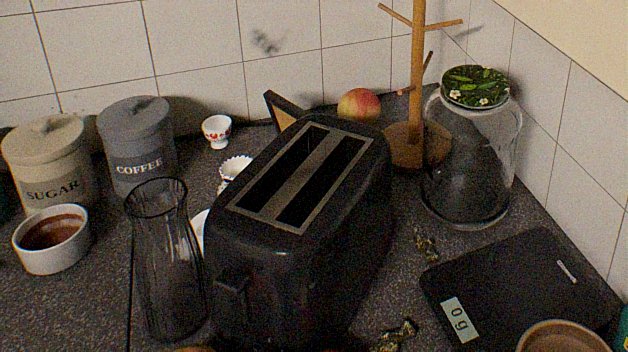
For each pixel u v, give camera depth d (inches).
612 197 29.30
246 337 25.38
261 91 42.30
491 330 27.21
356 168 27.77
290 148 29.13
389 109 45.19
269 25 40.38
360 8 42.92
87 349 26.35
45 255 29.27
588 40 10.40
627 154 27.78
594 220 31.00
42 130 31.84
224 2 38.32
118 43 36.52
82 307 28.30
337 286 25.58
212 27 38.69
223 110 41.63
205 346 24.27
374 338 27.35
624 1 9.39
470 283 29.62
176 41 38.04
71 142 31.92
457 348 26.32
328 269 24.46
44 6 33.84
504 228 34.10
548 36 11.57
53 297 28.76
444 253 32.21
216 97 40.96
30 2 33.44
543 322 24.28
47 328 27.22
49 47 34.89
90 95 37.14
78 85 36.56
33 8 33.64
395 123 42.54
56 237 31.94
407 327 27.59
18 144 31.52
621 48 9.61
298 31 41.53
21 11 33.44
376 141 29.78
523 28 35.10
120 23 36.06
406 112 44.89
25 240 30.81
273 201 25.47
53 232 32.26
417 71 37.50
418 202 35.84
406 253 32.11
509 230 33.97
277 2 39.91
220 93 40.97
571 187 32.62
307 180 26.83
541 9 11.67
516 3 12.55
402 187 37.04
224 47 39.64
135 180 34.43
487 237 33.41
